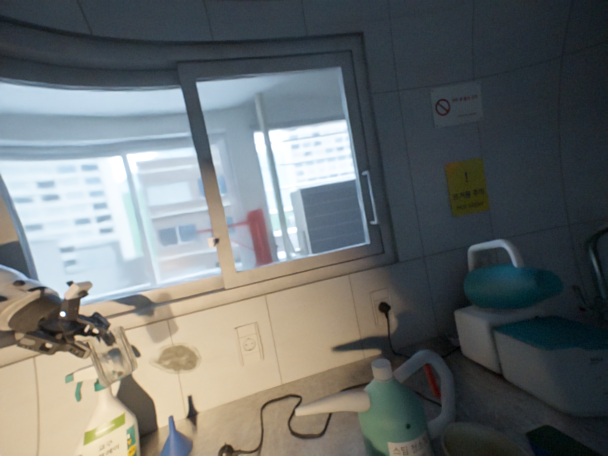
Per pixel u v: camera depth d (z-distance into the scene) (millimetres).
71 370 906
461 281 1196
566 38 1253
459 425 644
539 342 781
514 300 849
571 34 1255
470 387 867
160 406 958
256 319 1018
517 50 1219
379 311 1113
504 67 1212
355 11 1077
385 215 1141
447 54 1160
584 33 1263
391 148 1119
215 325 989
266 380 1030
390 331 1131
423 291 1160
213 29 973
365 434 665
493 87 1206
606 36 1278
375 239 1142
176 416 969
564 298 1293
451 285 1186
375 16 1094
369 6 1088
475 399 823
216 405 995
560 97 1264
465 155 1189
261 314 1022
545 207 1271
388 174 1119
